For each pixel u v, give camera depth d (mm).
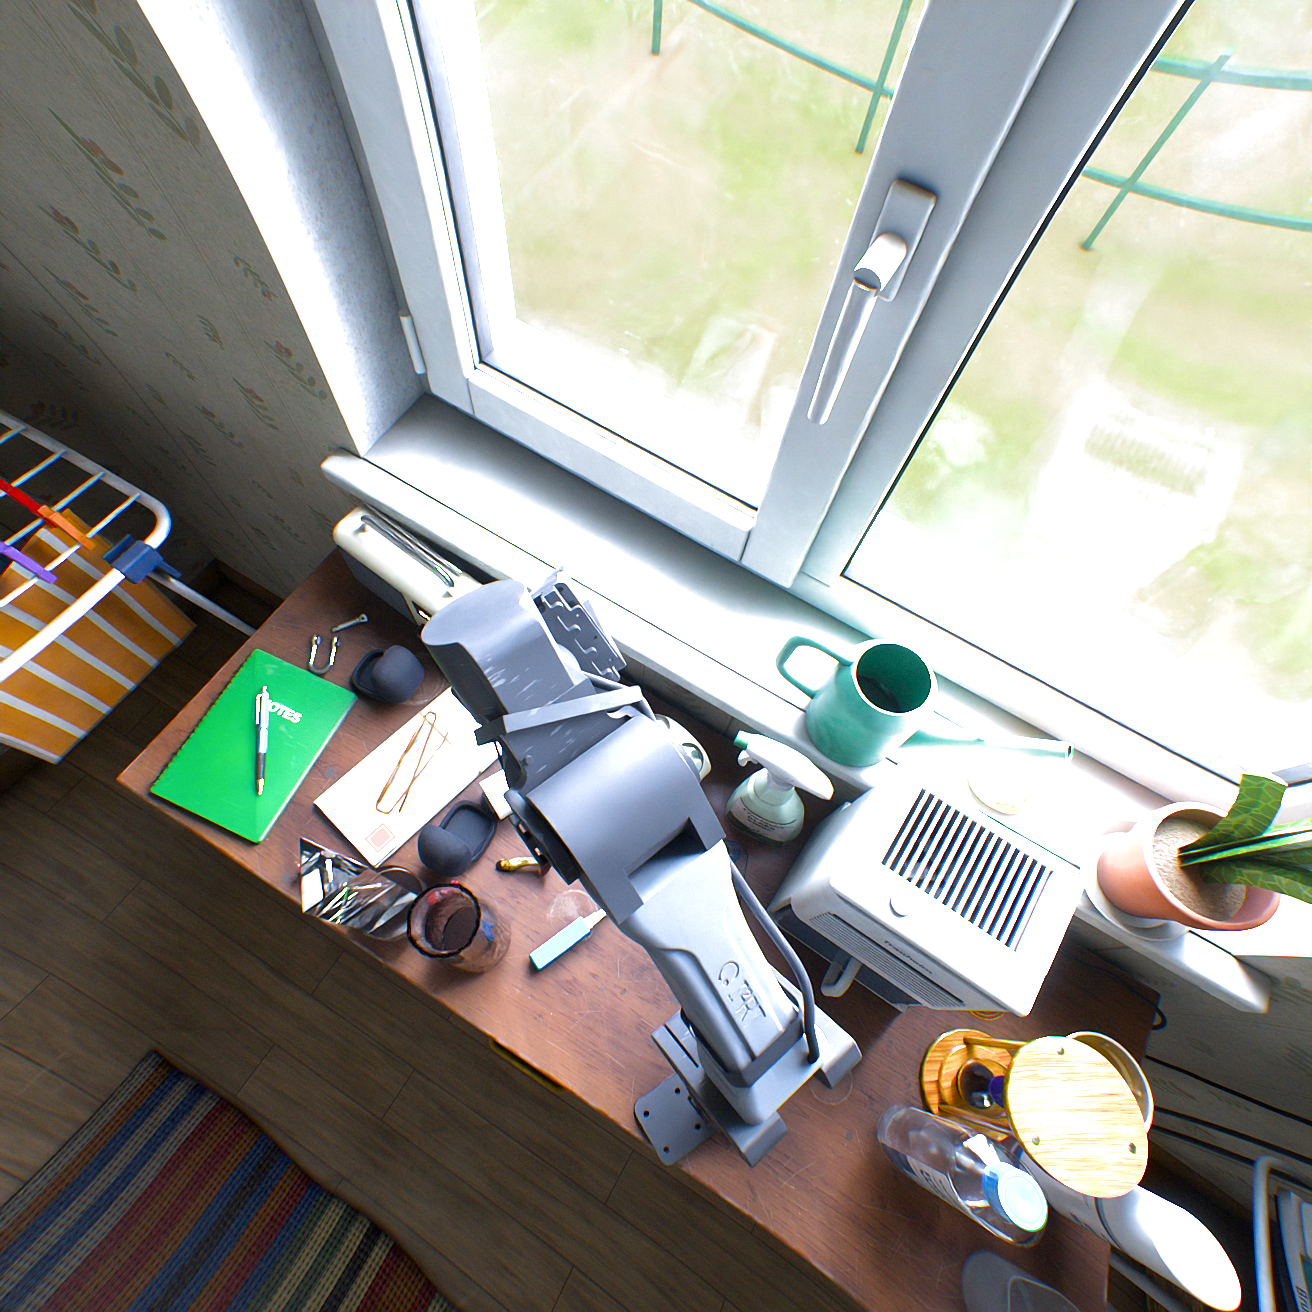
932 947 638
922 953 647
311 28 639
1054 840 814
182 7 574
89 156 737
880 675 829
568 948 873
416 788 939
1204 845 705
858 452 670
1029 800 802
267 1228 1474
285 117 649
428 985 867
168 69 585
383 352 884
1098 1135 674
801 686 820
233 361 920
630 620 883
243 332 844
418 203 683
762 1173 817
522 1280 1470
